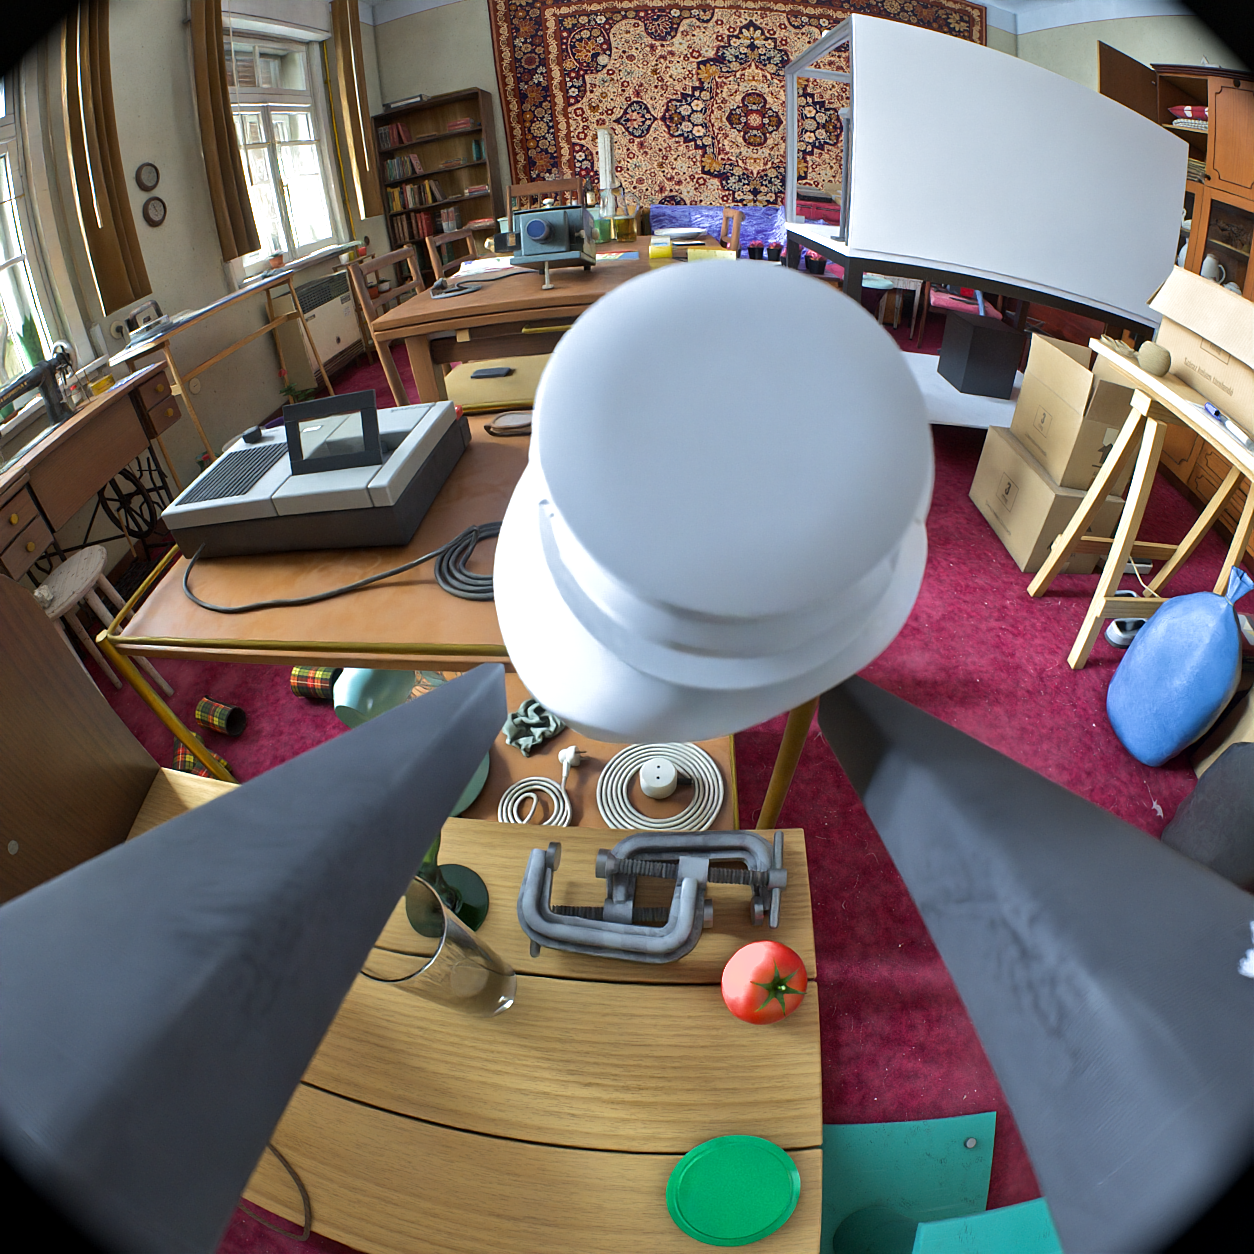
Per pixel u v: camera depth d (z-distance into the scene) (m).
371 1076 0.283
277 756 1.130
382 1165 0.232
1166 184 0.832
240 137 1.932
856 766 0.080
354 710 0.620
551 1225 0.210
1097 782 0.935
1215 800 0.636
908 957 0.765
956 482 1.833
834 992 0.743
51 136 0.681
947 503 1.730
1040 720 1.076
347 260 2.883
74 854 0.324
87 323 1.295
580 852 0.418
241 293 1.720
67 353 1.057
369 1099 0.269
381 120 2.980
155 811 0.433
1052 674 1.167
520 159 3.423
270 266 2.414
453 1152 0.247
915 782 0.060
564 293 0.974
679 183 3.538
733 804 0.788
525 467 0.563
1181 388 0.715
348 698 0.619
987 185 1.063
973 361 1.803
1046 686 1.143
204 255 1.854
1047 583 1.319
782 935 0.358
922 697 1.161
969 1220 0.181
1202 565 1.441
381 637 0.392
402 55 2.667
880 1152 0.522
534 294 0.994
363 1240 0.183
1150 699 0.873
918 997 0.710
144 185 1.297
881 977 0.748
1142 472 0.866
